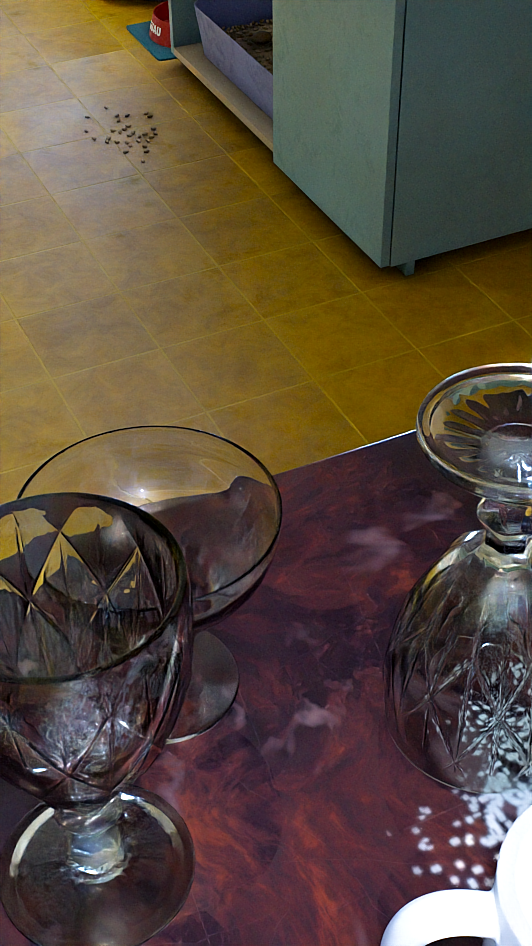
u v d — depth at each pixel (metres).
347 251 2.602
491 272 2.540
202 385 2.283
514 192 2.527
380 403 2.240
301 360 2.334
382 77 2.281
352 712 0.606
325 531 0.695
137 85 3.166
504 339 2.375
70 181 2.822
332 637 0.640
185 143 2.945
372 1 2.239
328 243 2.625
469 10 2.243
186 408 2.235
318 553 0.683
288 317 2.434
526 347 2.356
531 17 2.306
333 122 2.499
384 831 0.558
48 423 2.209
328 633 0.642
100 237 2.651
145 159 2.892
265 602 0.658
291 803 0.569
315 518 0.703
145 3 3.535
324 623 0.647
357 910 0.531
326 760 0.586
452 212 2.489
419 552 0.683
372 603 0.656
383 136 2.338
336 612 0.652
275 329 2.406
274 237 2.644
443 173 2.425
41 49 3.323
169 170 2.854
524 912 0.425
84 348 2.368
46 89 3.154
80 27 3.422
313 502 0.712
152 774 0.581
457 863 0.546
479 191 2.487
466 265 2.559
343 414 2.219
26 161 2.889
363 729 0.598
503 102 2.388
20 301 2.482
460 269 2.549
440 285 2.508
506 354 2.341
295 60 2.571
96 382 2.292
